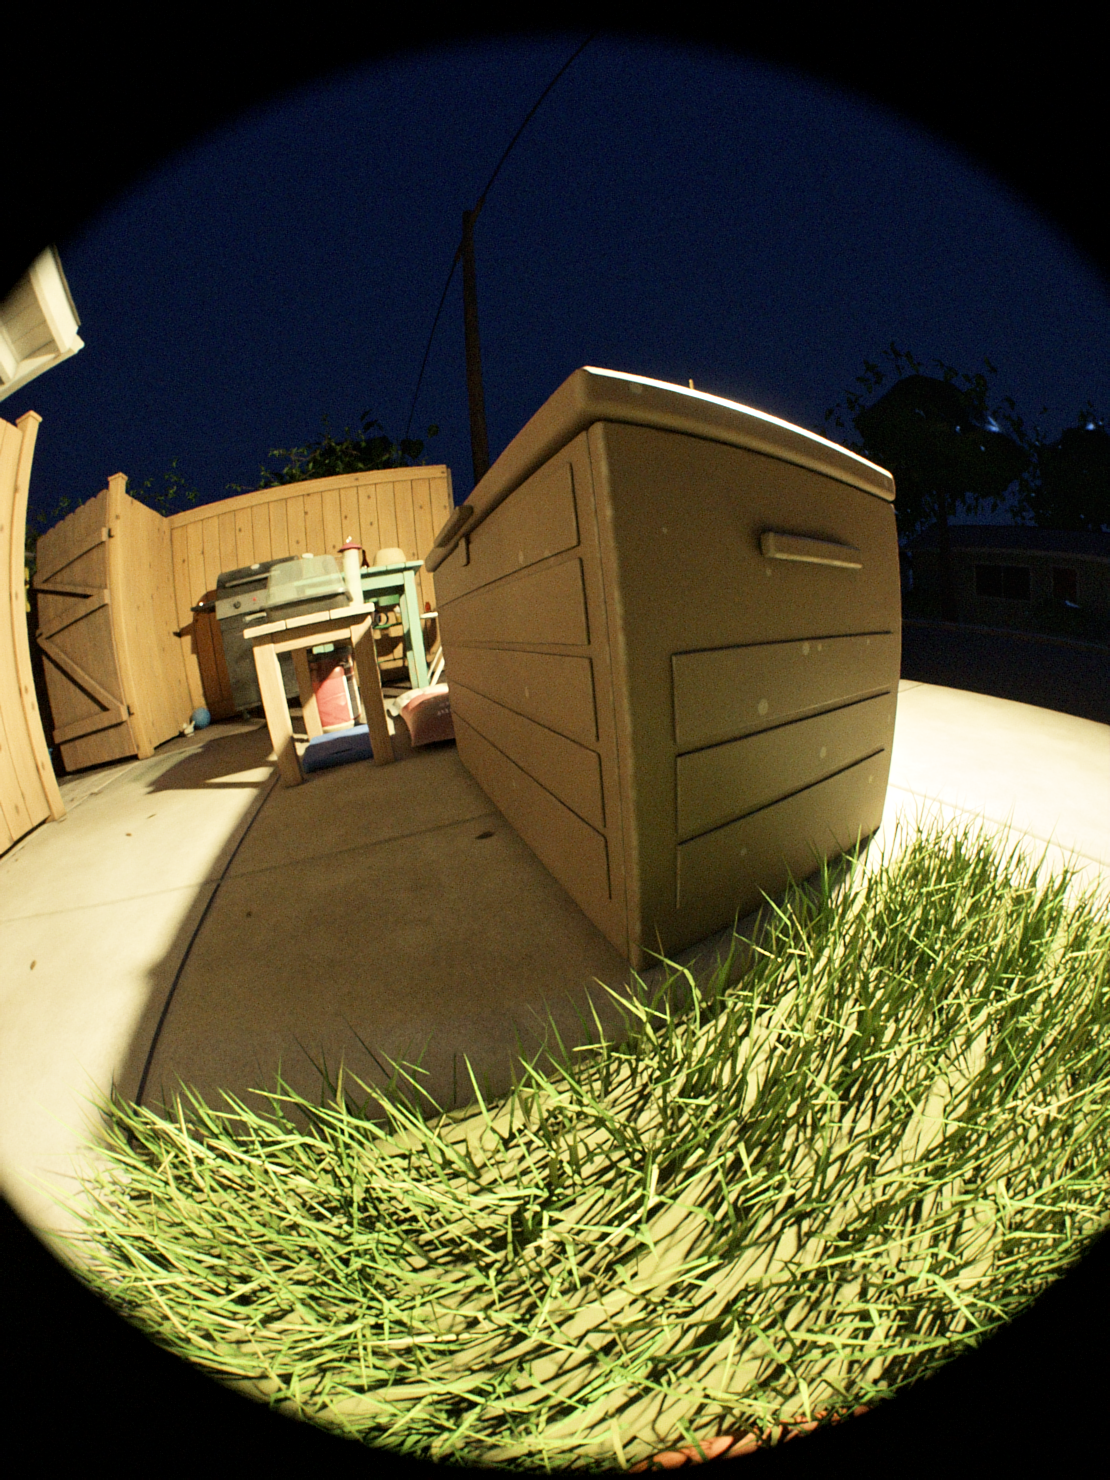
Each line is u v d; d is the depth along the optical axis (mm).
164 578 2240
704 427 301
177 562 2386
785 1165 186
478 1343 81
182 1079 240
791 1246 127
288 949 468
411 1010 385
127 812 1001
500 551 515
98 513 1357
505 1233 168
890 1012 237
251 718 2696
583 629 363
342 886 618
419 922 531
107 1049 229
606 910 459
